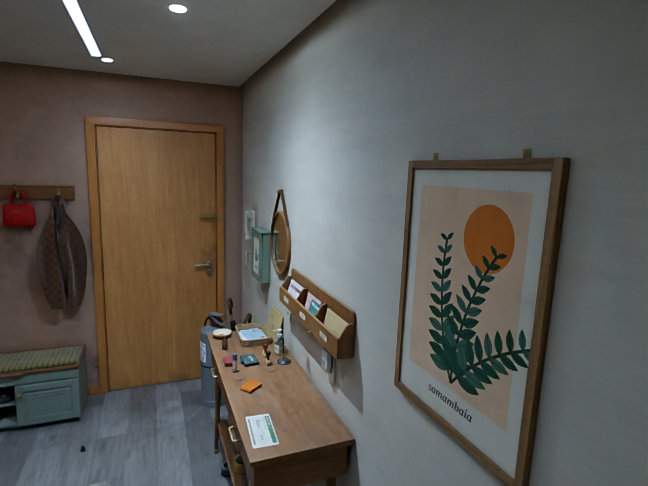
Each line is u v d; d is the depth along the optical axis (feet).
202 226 11.424
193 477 8.226
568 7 2.510
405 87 4.122
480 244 3.184
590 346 2.446
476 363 3.262
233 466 7.406
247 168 10.944
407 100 4.097
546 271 2.629
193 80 10.448
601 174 2.356
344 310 5.512
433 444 3.875
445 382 3.620
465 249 3.338
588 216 2.433
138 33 6.877
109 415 10.164
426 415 3.962
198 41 7.201
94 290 10.636
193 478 8.200
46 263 9.802
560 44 2.565
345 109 5.393
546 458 2.747
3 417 9.604
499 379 3.047
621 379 2.288
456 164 3.372
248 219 11.017
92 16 6.158
